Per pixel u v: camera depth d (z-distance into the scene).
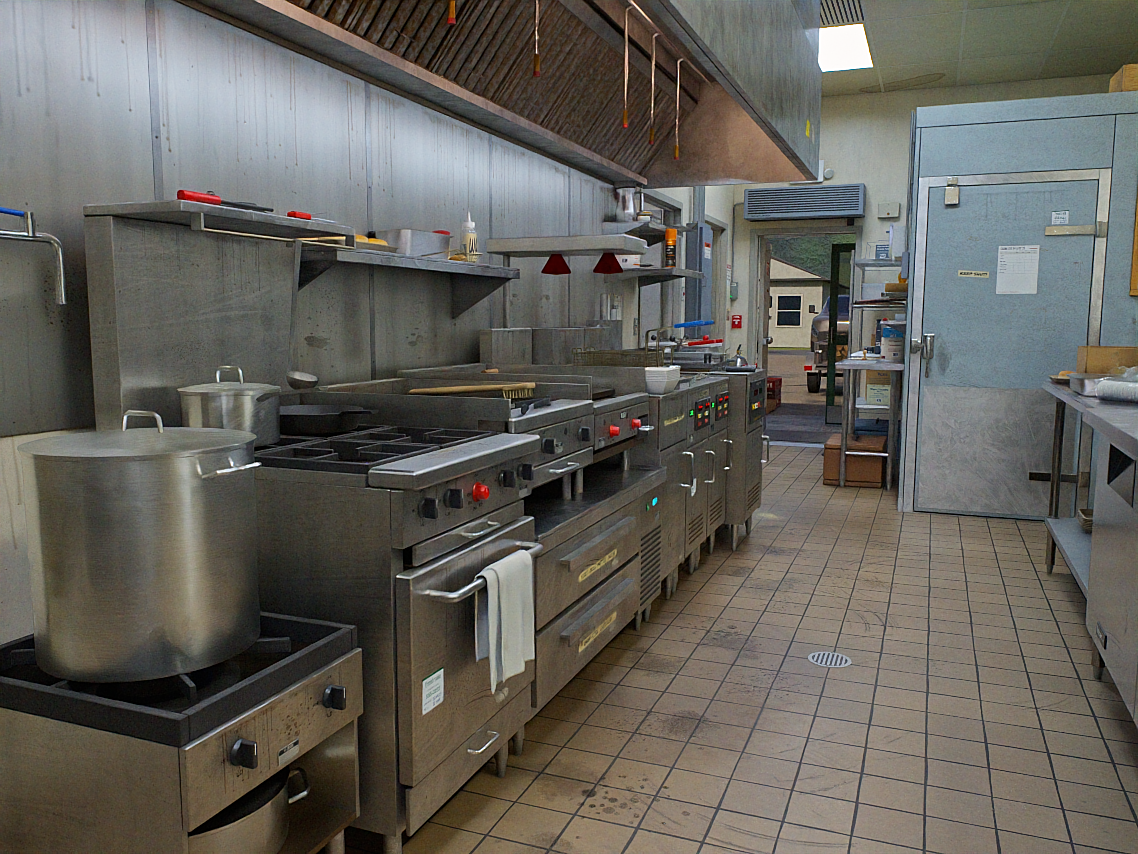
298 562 1.870
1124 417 2.634
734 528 4.729
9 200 1.926
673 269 5.195
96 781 1.452
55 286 1.983
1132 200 5.107
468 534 1.992
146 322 2.054
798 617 3.701
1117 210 5.139
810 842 2.107
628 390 3.494
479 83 3.538
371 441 2.142
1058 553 4.735
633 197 5.295
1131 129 5.072
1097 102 5.115
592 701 2.880
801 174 5.252
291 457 2.030
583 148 4.573
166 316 2.107
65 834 1.493
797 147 4.426
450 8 2.616
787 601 3.911
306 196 2.827
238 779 1.483
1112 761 2.501
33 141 1.970
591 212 5.147
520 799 2.291
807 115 4.696
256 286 2.381
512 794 2.315
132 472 1.470
